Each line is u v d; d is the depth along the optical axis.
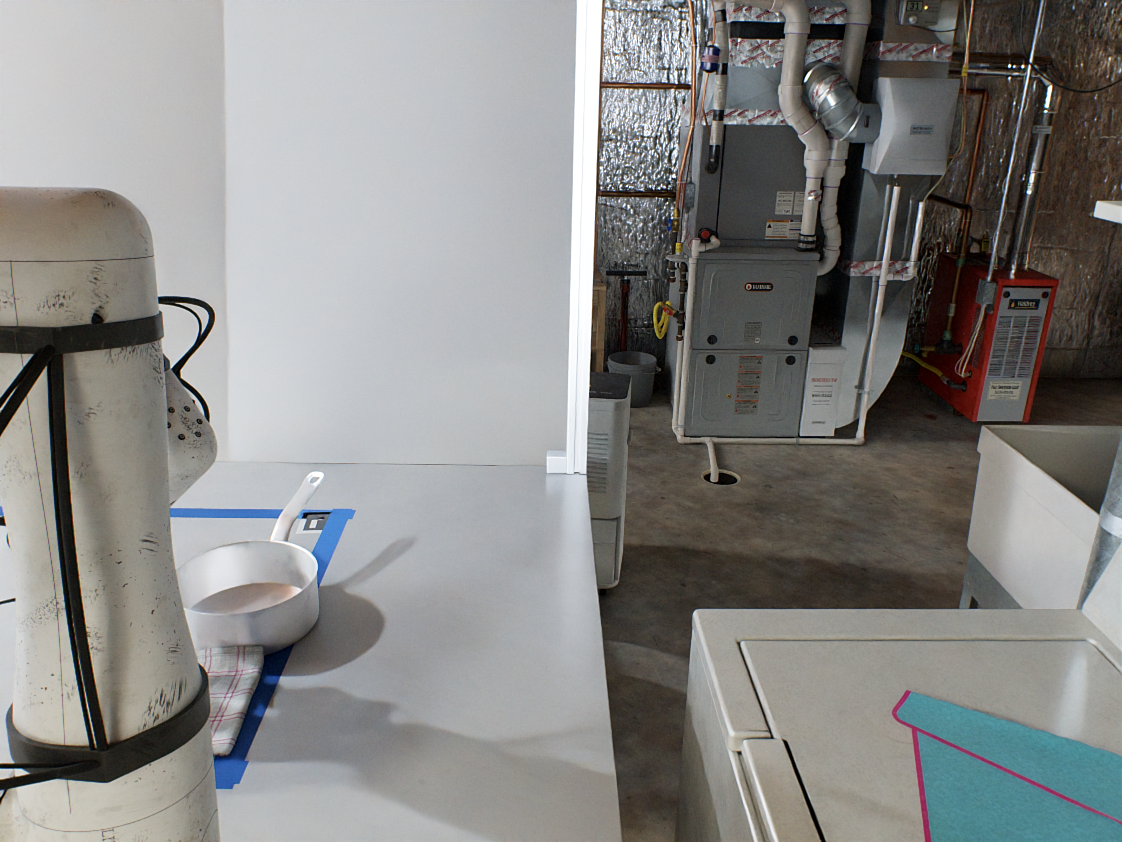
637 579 3.070
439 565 1.460
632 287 4.952
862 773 0.963
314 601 1.281
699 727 1.206
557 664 1.221
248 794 0.994
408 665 1.214
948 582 3.086
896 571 3.149
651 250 4.885
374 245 1.673
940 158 3.647
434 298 1.709
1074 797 0.931
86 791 0.573
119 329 0.535
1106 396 4.936
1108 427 2.105
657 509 3.565
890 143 3.620
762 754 0.987
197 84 1.570
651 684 2.544
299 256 1.679
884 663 1.144
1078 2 4.491
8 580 1.396
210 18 1.533
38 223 0.510
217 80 1.568
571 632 1.292
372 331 1.732
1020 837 0.882
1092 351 5.154
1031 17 4.512
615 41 4.502
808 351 4.104
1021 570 1.942
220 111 1.587
